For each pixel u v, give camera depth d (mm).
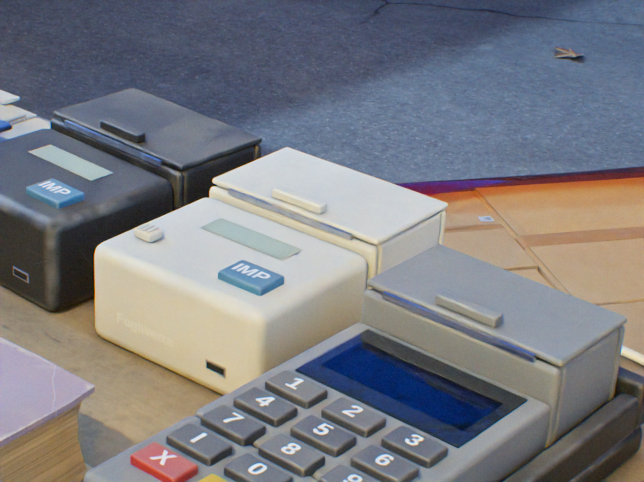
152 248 563
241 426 454
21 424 463
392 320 515
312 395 472
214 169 637
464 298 511
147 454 438
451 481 443
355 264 563
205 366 546
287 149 643
